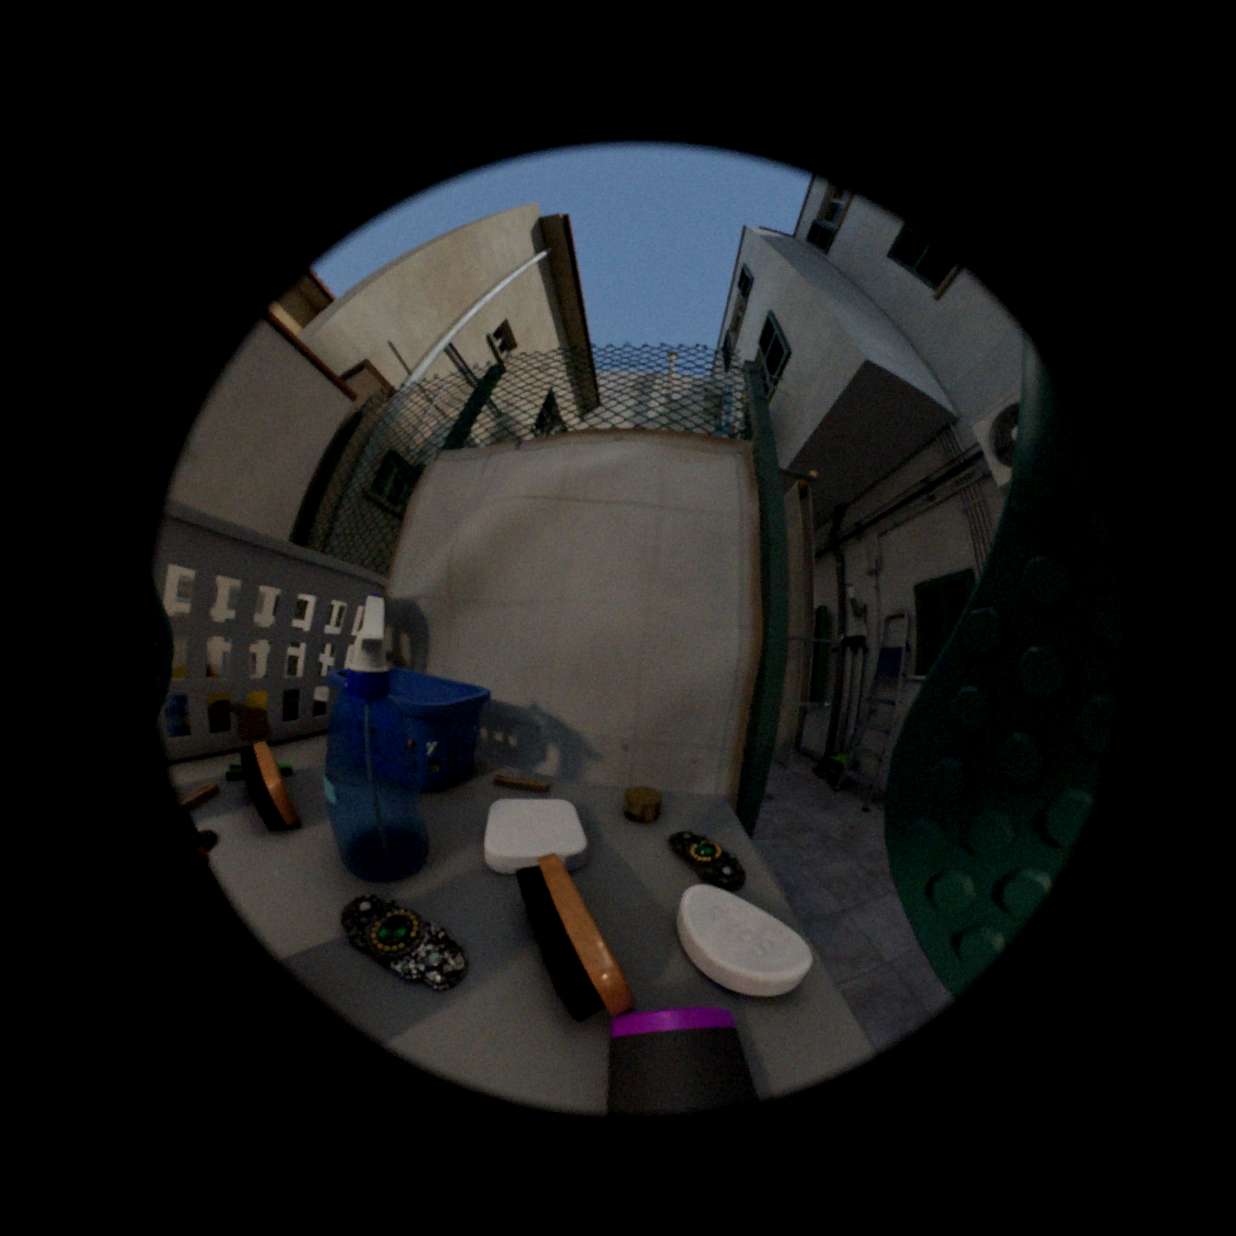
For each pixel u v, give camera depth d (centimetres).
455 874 12.5
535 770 39.7
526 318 217.6
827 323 98.1
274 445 26.4
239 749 9.1
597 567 44.1
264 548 11.9
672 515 45.1
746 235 150.3
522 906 11.6
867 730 191.0
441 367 144.2
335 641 24.6
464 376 177.0
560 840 17.8
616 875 16.6
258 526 30.1
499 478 48.8
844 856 96.4
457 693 33.4
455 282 94.6
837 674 243.4
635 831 23.3
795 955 6.4
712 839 22.2
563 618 42.9
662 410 558.8
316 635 21.2
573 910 9.1
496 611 45.7
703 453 46.2
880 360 80.6
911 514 146.7
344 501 105.7
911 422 106.2
